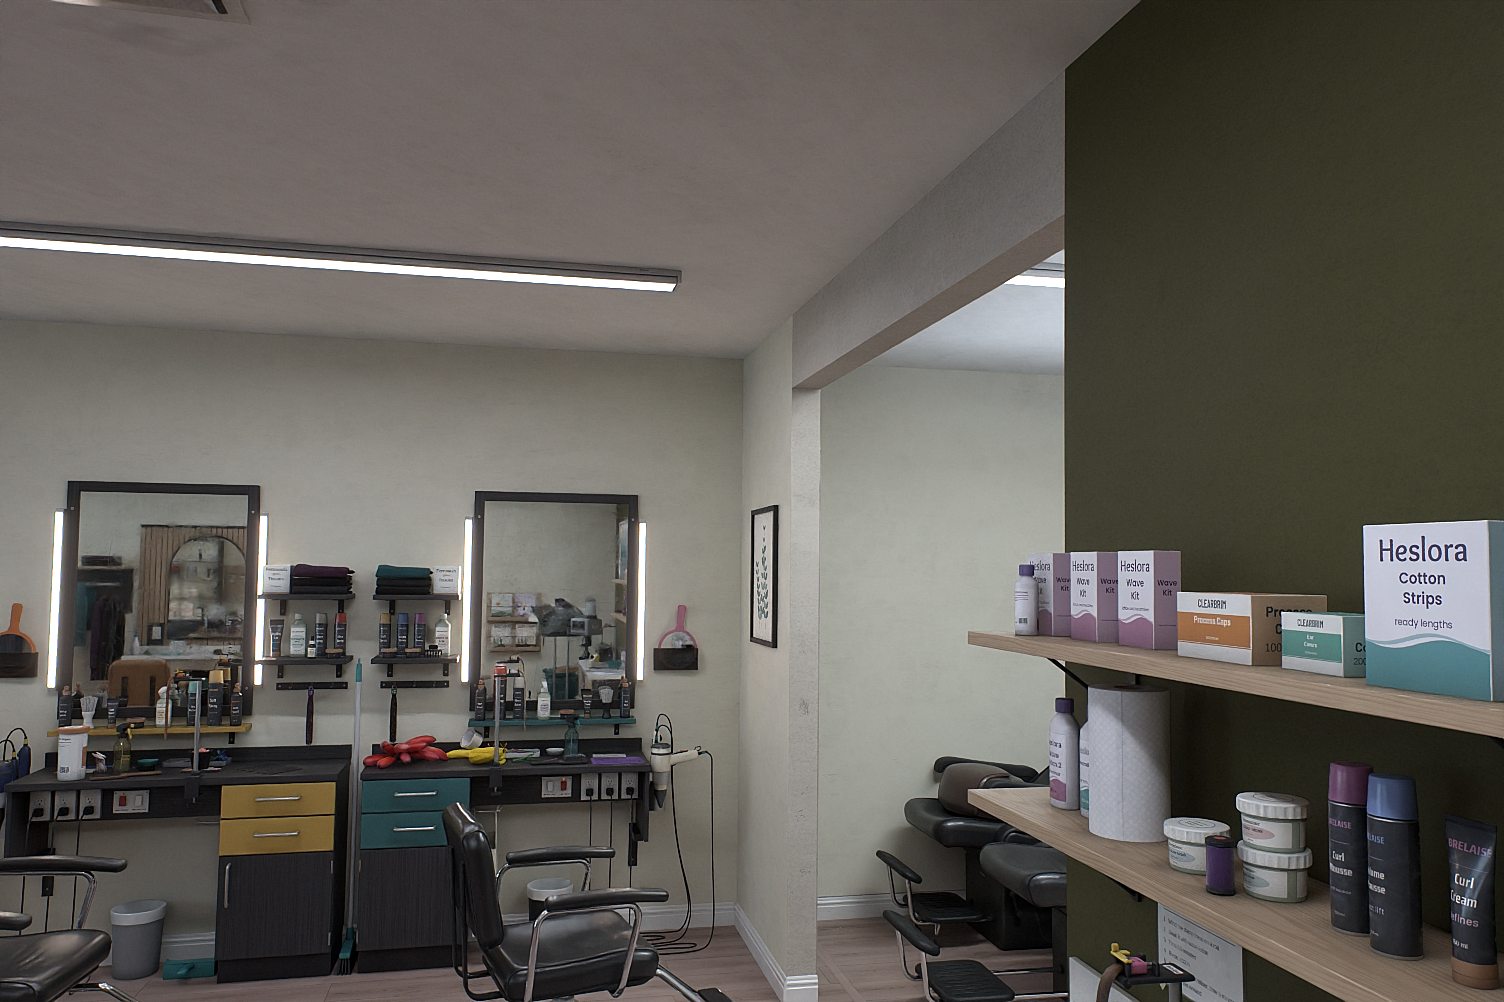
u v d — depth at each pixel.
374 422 5.151
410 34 2.195
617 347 5.280
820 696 5.536
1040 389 5.864
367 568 5.115
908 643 5.646
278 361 5.076
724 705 5.433
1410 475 1.400
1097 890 2.112
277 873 4.609
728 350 5.320
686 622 5.412
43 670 4.821
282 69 2.361
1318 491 1.556
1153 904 1.930
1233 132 1.761
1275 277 1.655
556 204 3.204
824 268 3.849
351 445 5.125
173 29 2.196
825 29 2.150
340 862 4.856
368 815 4.692
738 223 3.358
